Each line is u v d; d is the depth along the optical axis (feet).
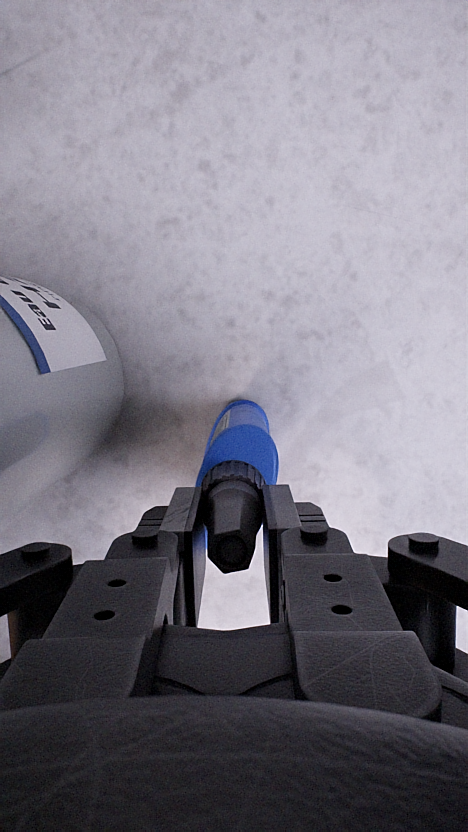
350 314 0.737
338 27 0.690
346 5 0.686
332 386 0.750
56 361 0.478
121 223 0.725
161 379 0.752
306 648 0.189
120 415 0.760
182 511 0.427
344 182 0.714
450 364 0.744
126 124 0.707
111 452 0.767
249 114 0.705
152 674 0.216
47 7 0.690
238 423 0.562
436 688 0.166
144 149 0.711
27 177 0.717
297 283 0.732
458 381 0.747
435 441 0.758
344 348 0.743
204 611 0.796
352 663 0.179
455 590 0.298
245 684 0.218
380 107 0.702
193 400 0.755
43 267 0.732
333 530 0.368
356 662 0.180
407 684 0.168
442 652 0.329
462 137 0.705
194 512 0.424
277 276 0.732
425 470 0.764
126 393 0.755
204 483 0.527
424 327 0.738
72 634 0.218
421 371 0.746
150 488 0.773
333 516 0.775
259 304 0.737
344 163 0.711
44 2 0.689
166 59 0.696
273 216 0.721
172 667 0.231
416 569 0.319
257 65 0.697
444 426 0.755
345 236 0.724
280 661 0.232
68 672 0.179
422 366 0.745
